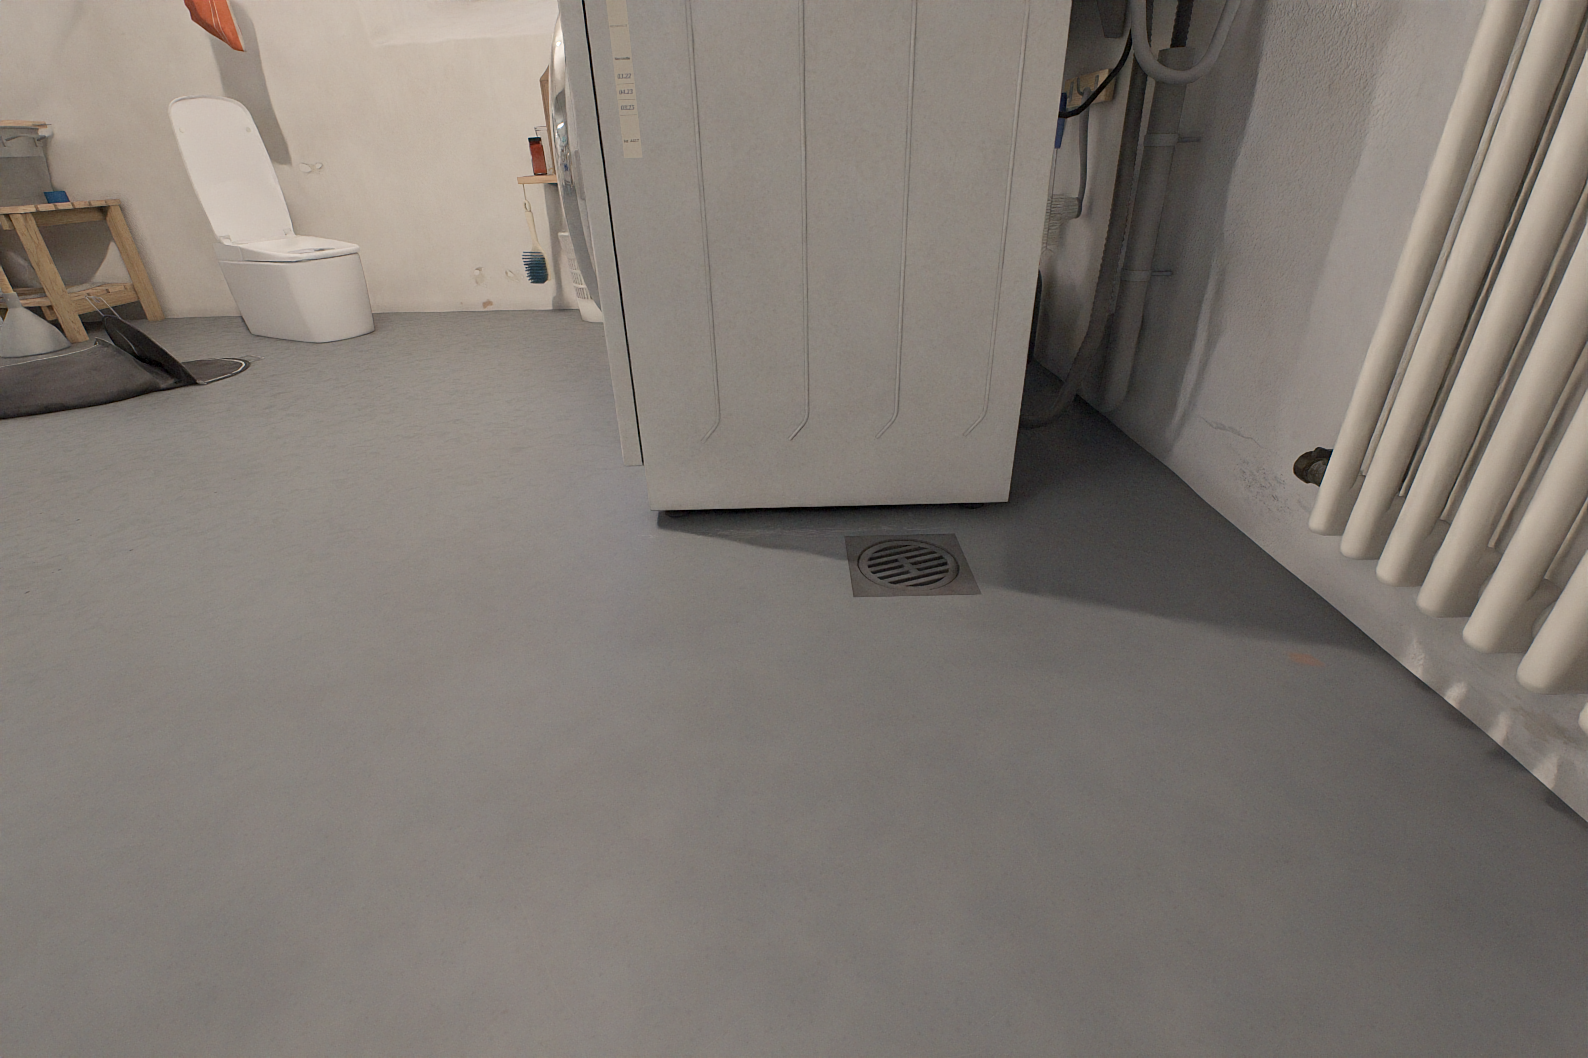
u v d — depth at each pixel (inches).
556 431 57.22
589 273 39.42
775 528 41.09
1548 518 17.88
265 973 18.88
